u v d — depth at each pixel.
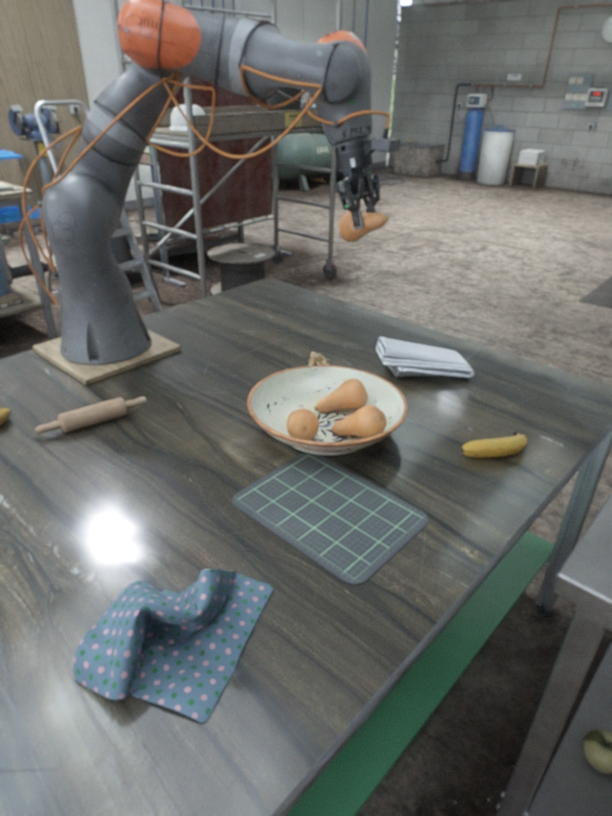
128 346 1.468
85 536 0.934
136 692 0.699
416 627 0.788
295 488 1.046
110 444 1.166
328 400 1.243
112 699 0.692
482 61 8.618
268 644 0.762
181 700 0.682
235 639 0.756
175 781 0.613
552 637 1.682
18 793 0.601
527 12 7.983
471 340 3.569
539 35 7.989
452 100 9.139
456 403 1.330
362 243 5.595
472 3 8.413
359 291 4.351
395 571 0.877
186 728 0.663
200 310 1.830
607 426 1.250
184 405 1.306
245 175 4.689
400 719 1.223
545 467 1.116
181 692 0.689
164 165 4.107
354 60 1.059
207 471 1.091
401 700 1.260
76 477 1.070
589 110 7.920
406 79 9.522
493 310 4.033
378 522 0.969
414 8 9.002
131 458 1.124
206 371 1.456
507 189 8.399
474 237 5.861
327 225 6.245
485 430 1.230
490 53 8.502
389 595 0.836
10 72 5.408
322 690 0.706
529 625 1.717
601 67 7.642
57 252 1.319
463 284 4.530
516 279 4.659
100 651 0.705
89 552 0.903
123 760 0.631
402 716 1.229
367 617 0.802
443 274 4.752
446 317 3.905
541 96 8.257
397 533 0.947
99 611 0.805
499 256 5.251
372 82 9.281
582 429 1.238
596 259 5.205
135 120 1.222
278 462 1.119
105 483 1.055
